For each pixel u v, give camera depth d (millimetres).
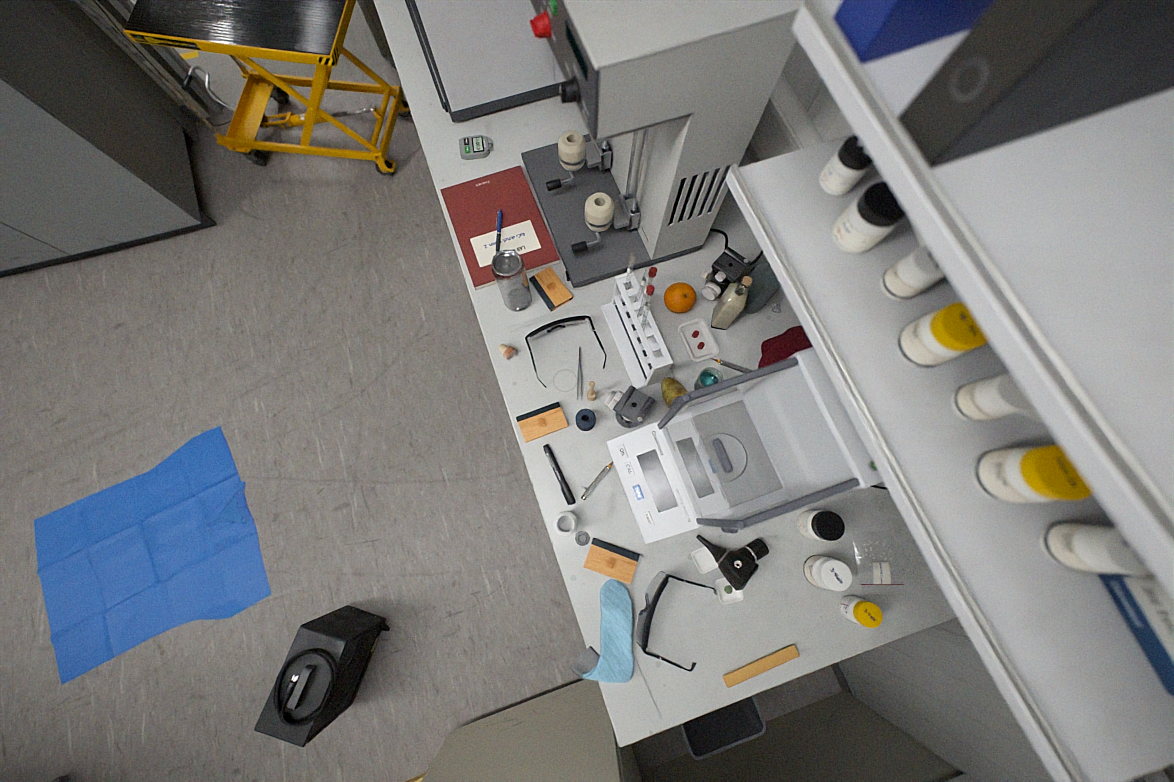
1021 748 953
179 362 1996
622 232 1083
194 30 1642
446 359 1991
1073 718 482
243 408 1940
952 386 573
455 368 1980
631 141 928
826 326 595
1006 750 995
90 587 1759
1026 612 507
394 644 1702
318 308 2058
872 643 885
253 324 2040
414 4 1260
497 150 1188
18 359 2003
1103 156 397
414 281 2089
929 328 533
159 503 1836
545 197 1110
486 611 1730
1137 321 358
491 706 1648
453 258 2118
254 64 1744
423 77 1253
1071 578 516
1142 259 372
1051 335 356
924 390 572
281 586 1757
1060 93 352
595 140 655
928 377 576
